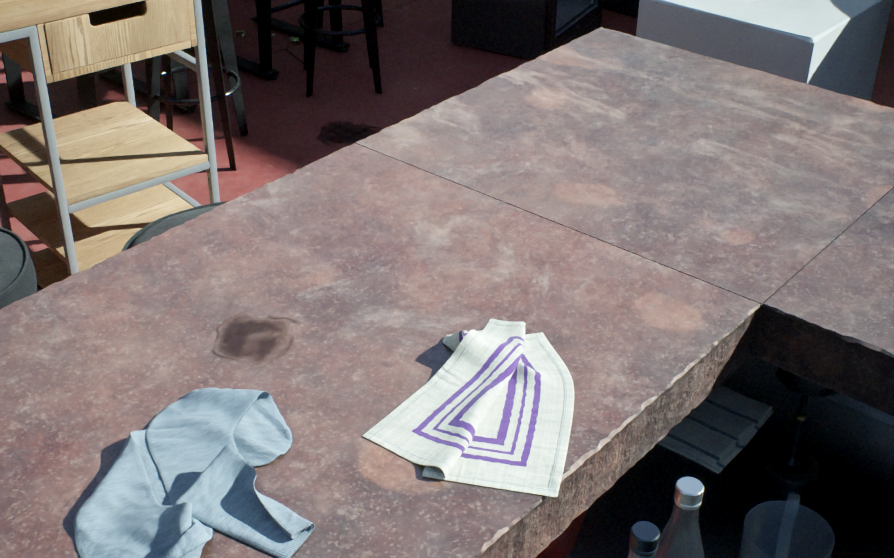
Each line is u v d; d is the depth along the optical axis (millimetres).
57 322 1501
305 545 1172
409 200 1790
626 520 1707
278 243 1676
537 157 1921
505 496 1236
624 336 1489
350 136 4552
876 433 1882
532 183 1843
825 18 3187
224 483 1232
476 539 1182
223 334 1481
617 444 1351
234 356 1443
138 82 4918
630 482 1777
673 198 1806
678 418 1478
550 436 1318
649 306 1548
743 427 1878
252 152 4428
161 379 1401
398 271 1615
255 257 1643
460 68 5161
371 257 1646
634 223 1738
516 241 1689
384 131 1999
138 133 3445
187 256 1643
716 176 1871
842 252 1673
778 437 1871
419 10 5796
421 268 1623
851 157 1935
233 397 1351
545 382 1397
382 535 1185
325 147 4472
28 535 1180
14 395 1372
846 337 1496
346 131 4591
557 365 1432
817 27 3127
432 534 1187
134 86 4882
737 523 1705
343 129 4606
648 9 3335
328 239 1687
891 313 1541
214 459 1233
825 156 1937
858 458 1830
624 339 1483
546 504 1256
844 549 1663
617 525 1698
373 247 1670
